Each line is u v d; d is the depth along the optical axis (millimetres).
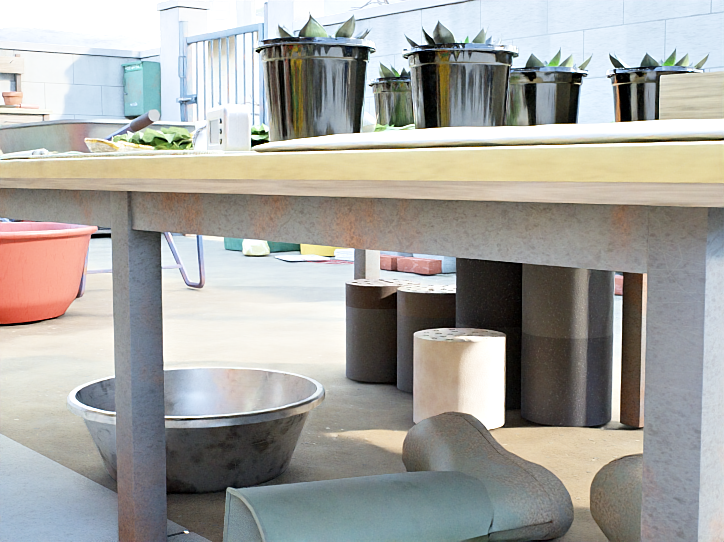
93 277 4226
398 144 762
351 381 2113
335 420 1784
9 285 2813
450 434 1276
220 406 1612
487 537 1116
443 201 756
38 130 3601
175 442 1321
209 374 1627
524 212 697
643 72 1400
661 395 617
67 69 6911
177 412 1600
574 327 1704
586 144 602
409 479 1127
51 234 2833
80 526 1234
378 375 2083
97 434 1376
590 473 1465
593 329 1710
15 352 2463
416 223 779
